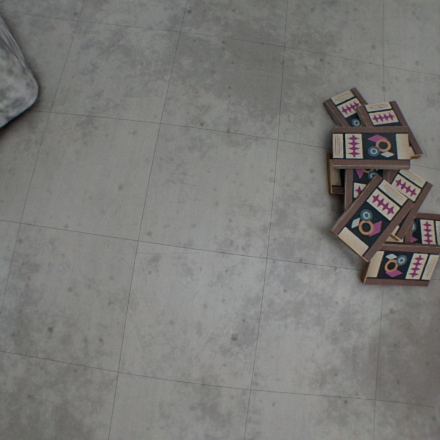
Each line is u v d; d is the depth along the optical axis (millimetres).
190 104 725
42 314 622
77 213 666
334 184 684
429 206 704
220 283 651
